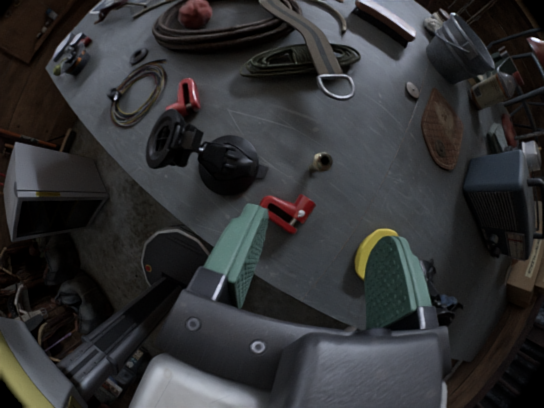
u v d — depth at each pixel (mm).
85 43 218
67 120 1052
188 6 190
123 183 1180
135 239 1181
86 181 971
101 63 234
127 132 235
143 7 234
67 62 181
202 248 923
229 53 235
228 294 62
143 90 235
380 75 237
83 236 1177
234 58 236
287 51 220
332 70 197
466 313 239
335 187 236
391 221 237
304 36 198
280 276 236
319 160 176
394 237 82
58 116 910
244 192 236
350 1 237
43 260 1171
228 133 236
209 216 235
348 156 236
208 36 199
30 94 446
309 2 236
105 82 234
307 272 236
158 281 839
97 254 1178
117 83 234
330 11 236
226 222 236
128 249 1181
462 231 238
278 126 236
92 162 1134
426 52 237
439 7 435
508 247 148
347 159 236
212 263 61
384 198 237
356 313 237
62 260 936
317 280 236
